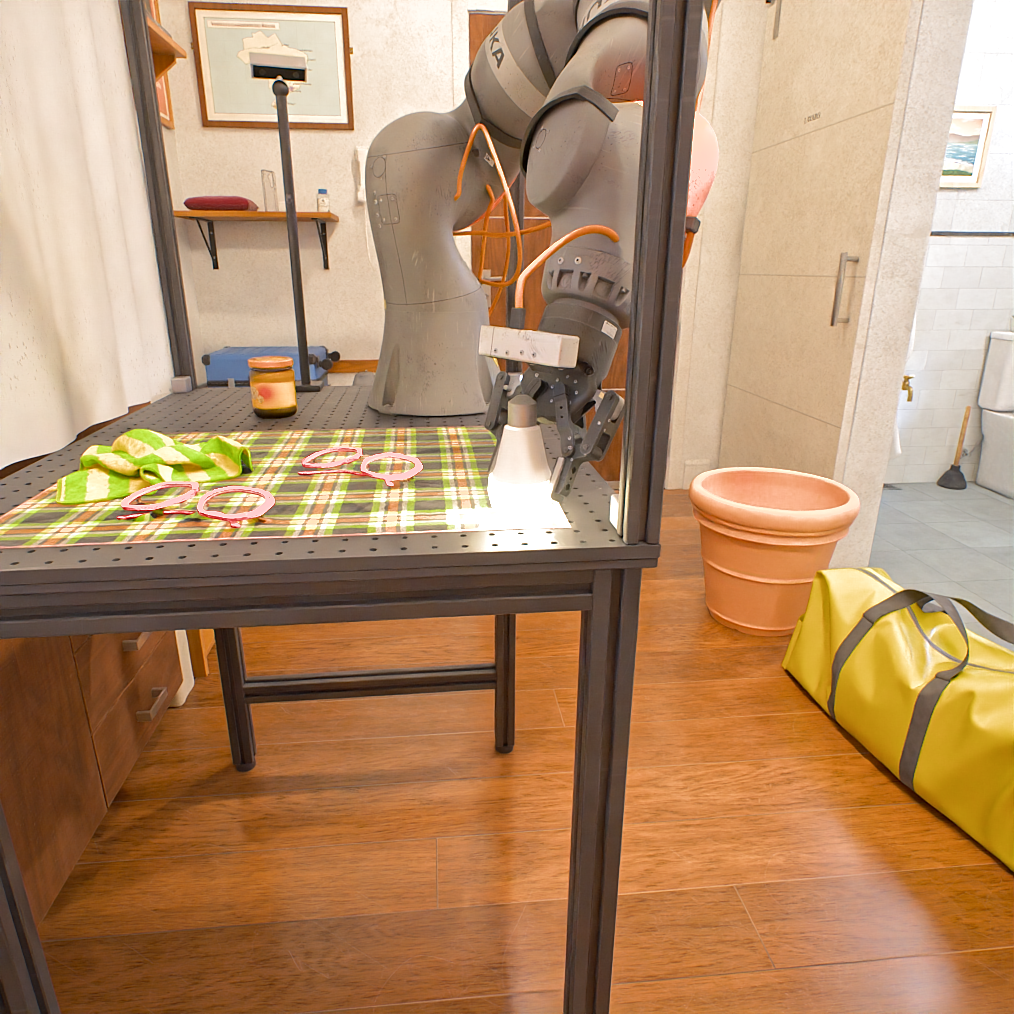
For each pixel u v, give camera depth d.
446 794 1.520
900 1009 1.082
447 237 1.048
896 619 1.624
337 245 3.100
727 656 2.064
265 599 0.592
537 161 0.609
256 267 3.097
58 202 0.945
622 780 0.684
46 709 1.136
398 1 2.828
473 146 1.036
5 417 0.820
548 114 0.609
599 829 0.714
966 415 3.560
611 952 0.758
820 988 1.113
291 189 1.221
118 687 1.392
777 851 1.374
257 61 1.142
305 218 2.861
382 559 0.570
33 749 1.097
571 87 0.600
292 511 0.669
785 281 2.825
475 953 1.168
